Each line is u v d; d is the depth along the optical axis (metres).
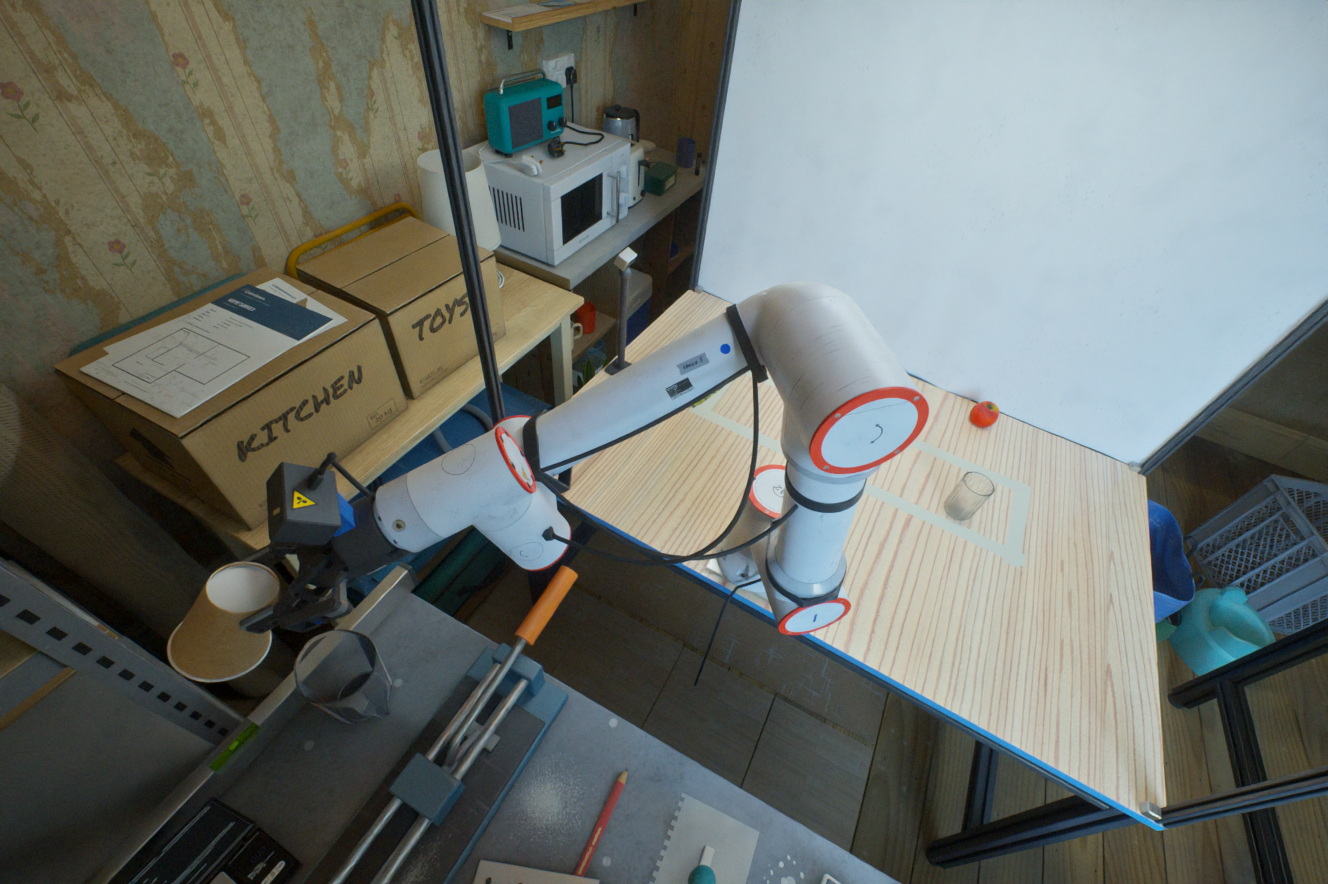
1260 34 0.894
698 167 2.351
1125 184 1.088
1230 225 1.052
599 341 2.371
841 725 1.633
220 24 1.090
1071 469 1.382
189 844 0.662
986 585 1.125
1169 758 1.685
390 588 0.891
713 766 1.521
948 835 1.481
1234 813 0.772
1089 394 1.363
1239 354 1.165
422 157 1.398
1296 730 1.793
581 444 0.684
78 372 0.903
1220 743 1.735
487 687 0.752
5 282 0.971
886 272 1.421
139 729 0.915
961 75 1.108
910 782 1.556
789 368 0.550
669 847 0.751
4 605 0.527
